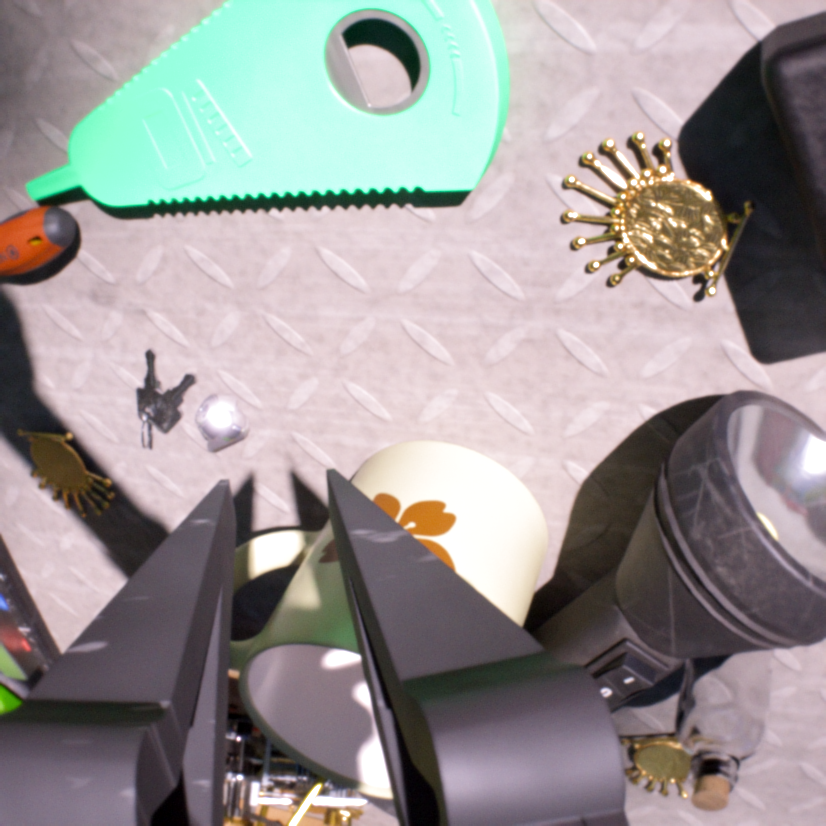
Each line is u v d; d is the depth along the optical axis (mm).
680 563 311
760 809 501
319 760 387
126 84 346
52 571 592
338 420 431
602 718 96
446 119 314
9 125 395
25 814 88
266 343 419
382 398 415
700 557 301
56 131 389
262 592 525
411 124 319
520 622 391
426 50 303
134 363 454
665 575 320
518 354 379
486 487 401
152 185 369
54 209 397
